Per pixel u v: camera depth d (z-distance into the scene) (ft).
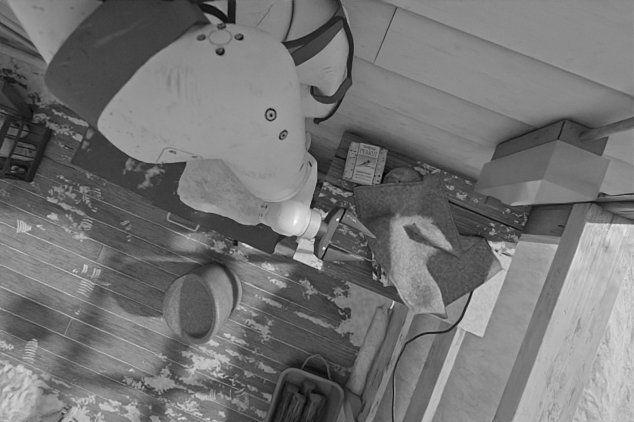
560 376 1.604
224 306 3.682
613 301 1.621
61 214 4.716
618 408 3.328
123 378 4.575
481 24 0.862
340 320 4.582
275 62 0.388
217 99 0.376
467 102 1.300
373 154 1.928
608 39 0.762
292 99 0.438
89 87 0.359
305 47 0.773
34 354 4.608
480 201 2.114
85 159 4.726
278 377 4.548
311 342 4.570
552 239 1.968
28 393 4.490
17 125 4.571
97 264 4.672
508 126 1.340
